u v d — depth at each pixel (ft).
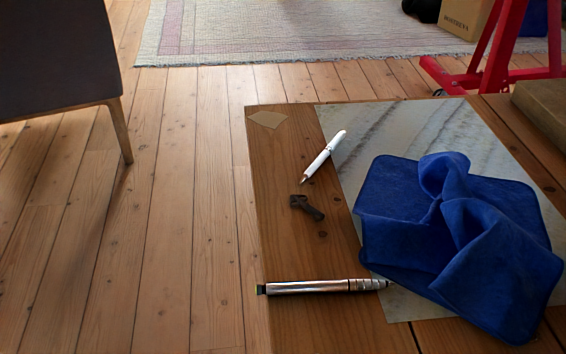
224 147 6.636
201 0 11.120
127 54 8.848
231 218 5.545
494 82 6.424
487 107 2.637
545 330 1.543
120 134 5.997
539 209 1.977
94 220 5.465
